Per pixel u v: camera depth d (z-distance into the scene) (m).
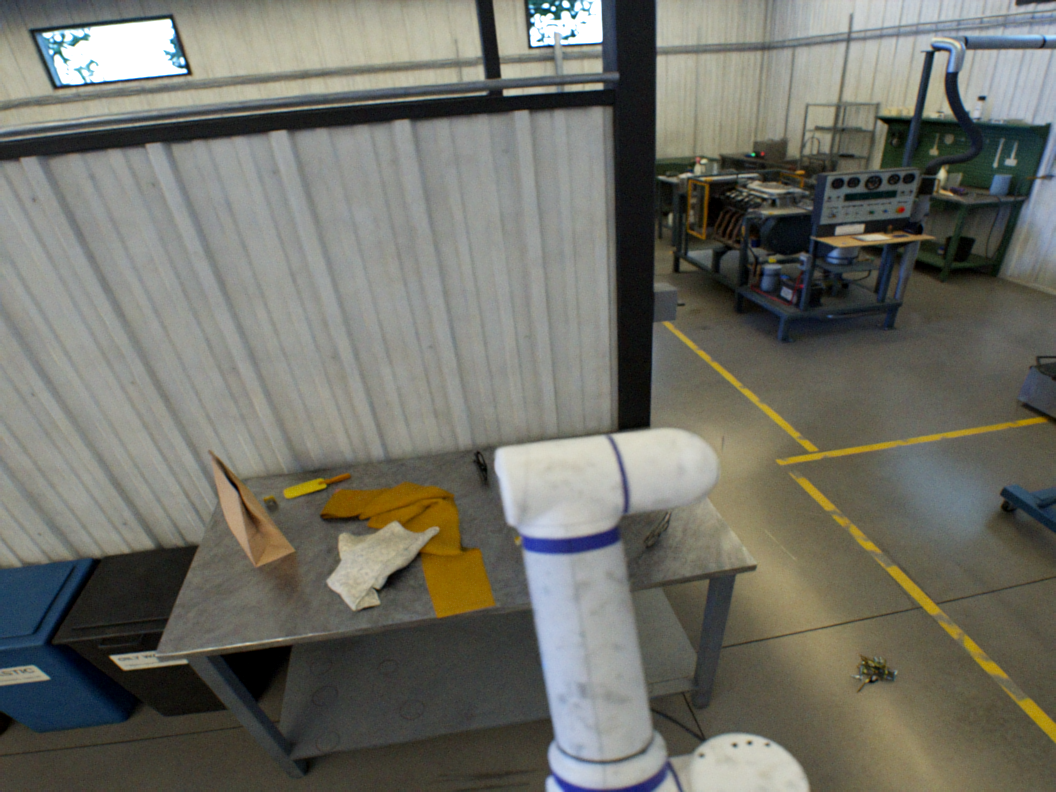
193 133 1.313
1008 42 3.580
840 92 6.909
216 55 7.140
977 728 1.723
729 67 8.151
